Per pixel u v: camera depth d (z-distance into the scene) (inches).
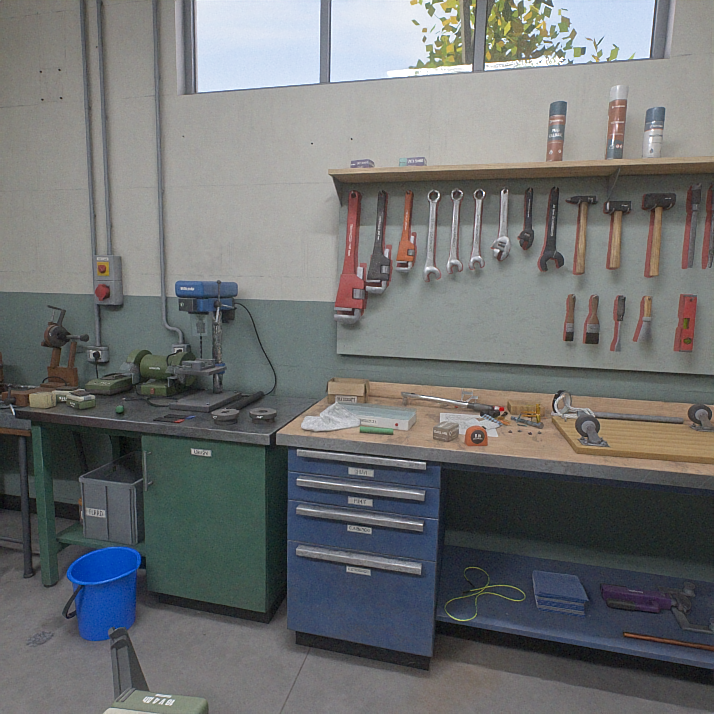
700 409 71.78
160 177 98.47
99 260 102.13
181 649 75.71
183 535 80.72
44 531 88.65
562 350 84.28
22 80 104.21
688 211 77.26
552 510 89.48
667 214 78.01
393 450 65.75
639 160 71.65
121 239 103.41
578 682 71.09
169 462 79.57
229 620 82.46
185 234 99.78
